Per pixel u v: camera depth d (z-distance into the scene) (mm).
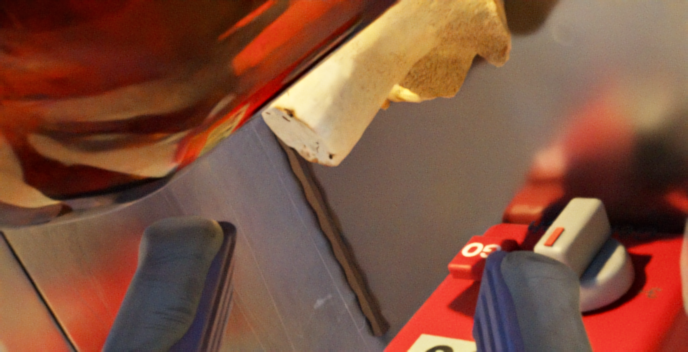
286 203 358
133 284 135
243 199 344
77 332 297
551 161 291
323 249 370
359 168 344
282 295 355
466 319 274
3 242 282
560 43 267
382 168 337
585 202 263
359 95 248
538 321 134
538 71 276
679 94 254
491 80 288
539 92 280
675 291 254
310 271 365
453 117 305
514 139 295
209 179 334
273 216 353
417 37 254
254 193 348
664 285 256
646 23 248
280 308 354
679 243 269
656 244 272
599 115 272
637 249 273
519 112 288
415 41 255
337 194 359
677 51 248
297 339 359
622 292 255
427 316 282
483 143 303
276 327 352
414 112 313
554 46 268
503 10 253
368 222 357
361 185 348
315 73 245
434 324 278
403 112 316
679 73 251
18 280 285
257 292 347
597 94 269
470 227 327
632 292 258
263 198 350
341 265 376
